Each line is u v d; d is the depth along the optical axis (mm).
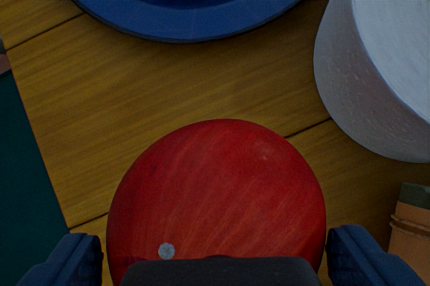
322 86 226
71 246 119
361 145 239
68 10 265
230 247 108
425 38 138
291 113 245
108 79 259
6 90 501
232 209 110
